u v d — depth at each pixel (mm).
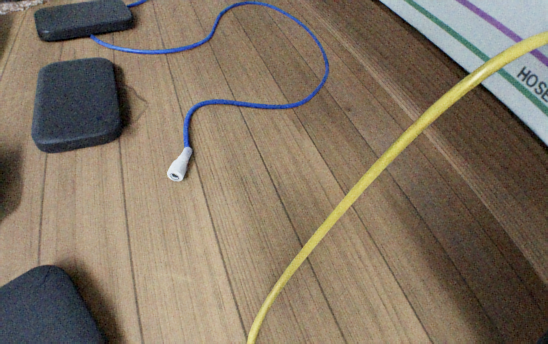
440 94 268
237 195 208
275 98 289
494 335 169
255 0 439
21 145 203
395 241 205
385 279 185
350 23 366
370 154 259
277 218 202
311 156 246
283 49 354
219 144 237
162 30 337
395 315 171
